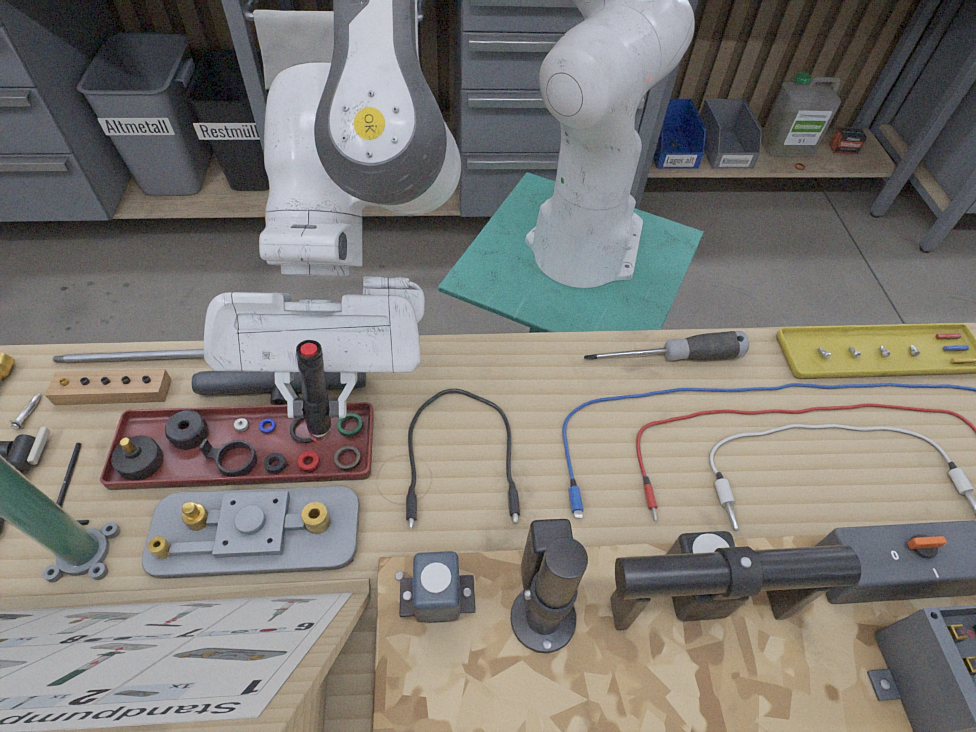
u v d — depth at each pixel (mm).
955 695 480
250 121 1797
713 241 2225
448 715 518
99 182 1828
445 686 531
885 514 666
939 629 501
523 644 552
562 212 920
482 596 577
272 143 552
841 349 799
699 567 485
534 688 533
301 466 655
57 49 1638
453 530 633
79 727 281
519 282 993
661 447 703
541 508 652
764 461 699
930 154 2240
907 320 2038
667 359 776
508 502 654
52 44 1617
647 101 1694
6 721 291
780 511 663
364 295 595
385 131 454
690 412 733
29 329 1845
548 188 1141
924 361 794
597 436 708
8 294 1922
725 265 2153
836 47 2240
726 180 2446
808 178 2480
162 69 1942
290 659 374
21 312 1882
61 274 1983
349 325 597
